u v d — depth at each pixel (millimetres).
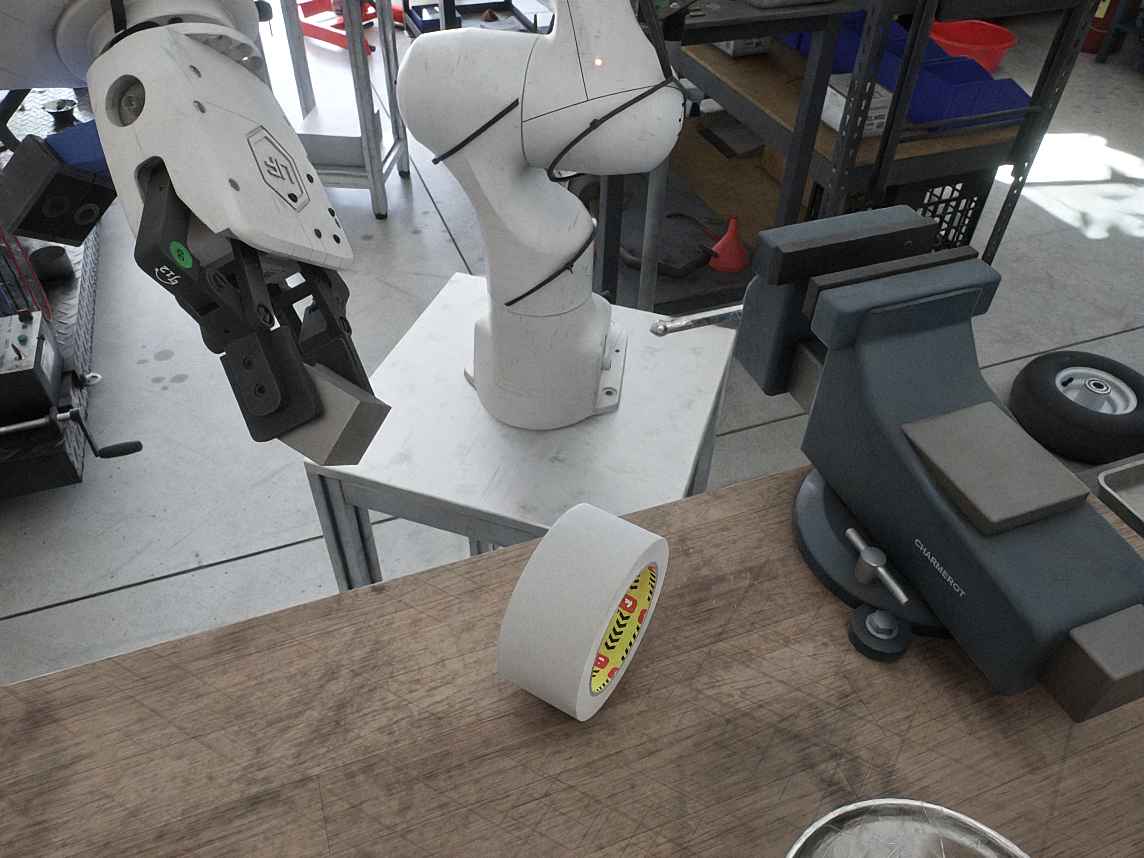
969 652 489
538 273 799
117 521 1754
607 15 684
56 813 441
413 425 918
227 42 365
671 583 559
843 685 506
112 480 1840
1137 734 486
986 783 463
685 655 519
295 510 1786
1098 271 2561
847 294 517
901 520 522
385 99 3440
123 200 333
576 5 679
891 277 533
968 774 466
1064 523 481
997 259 2601
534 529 822
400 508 877
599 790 456
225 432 1960
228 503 1797
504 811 447
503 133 712
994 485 482
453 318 1068
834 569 551
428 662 512
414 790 454
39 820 438
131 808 444
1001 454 501
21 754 464
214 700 491
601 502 840
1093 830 445
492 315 866
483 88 697
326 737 475
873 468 537
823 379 568
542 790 455
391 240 2615
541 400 898
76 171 384
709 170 2795
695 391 970
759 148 2877
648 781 460
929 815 411
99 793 449
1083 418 1873
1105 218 2810
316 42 3926
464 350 1019
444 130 725
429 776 460
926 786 461
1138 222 2794
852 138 1899
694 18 1603
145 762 462
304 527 1752
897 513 524
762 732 482
